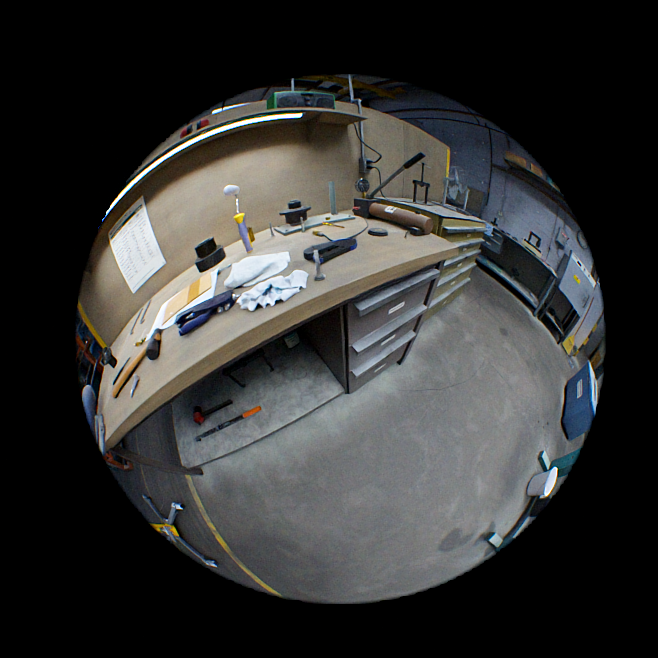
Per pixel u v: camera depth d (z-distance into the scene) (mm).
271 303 303
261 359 1081
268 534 463
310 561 332
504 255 1918
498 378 1024
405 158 682
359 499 668
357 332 556
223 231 568
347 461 828
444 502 555
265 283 319
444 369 1149
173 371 216
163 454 656
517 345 1195
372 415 998
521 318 1443
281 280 310
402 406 1016
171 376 209
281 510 608
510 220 1365
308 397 914
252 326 271
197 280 425
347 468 800
